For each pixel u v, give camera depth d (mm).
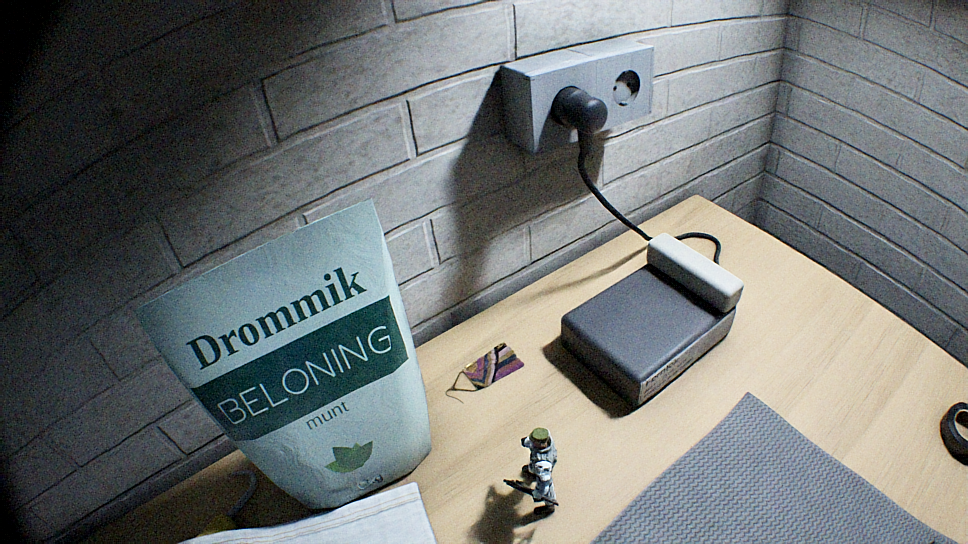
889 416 423
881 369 467
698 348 477
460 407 474
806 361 486
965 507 330
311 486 355
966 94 475
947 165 555
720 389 471
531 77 393
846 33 592
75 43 187
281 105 321
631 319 484
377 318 332
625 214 661
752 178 848
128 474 366
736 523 369
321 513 386
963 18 418
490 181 491
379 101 372
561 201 571
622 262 615
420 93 391
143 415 357
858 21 564
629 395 452
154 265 311
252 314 285
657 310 491
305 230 283
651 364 443
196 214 318
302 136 346
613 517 385
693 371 489
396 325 344
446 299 540
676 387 477
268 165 340
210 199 320
